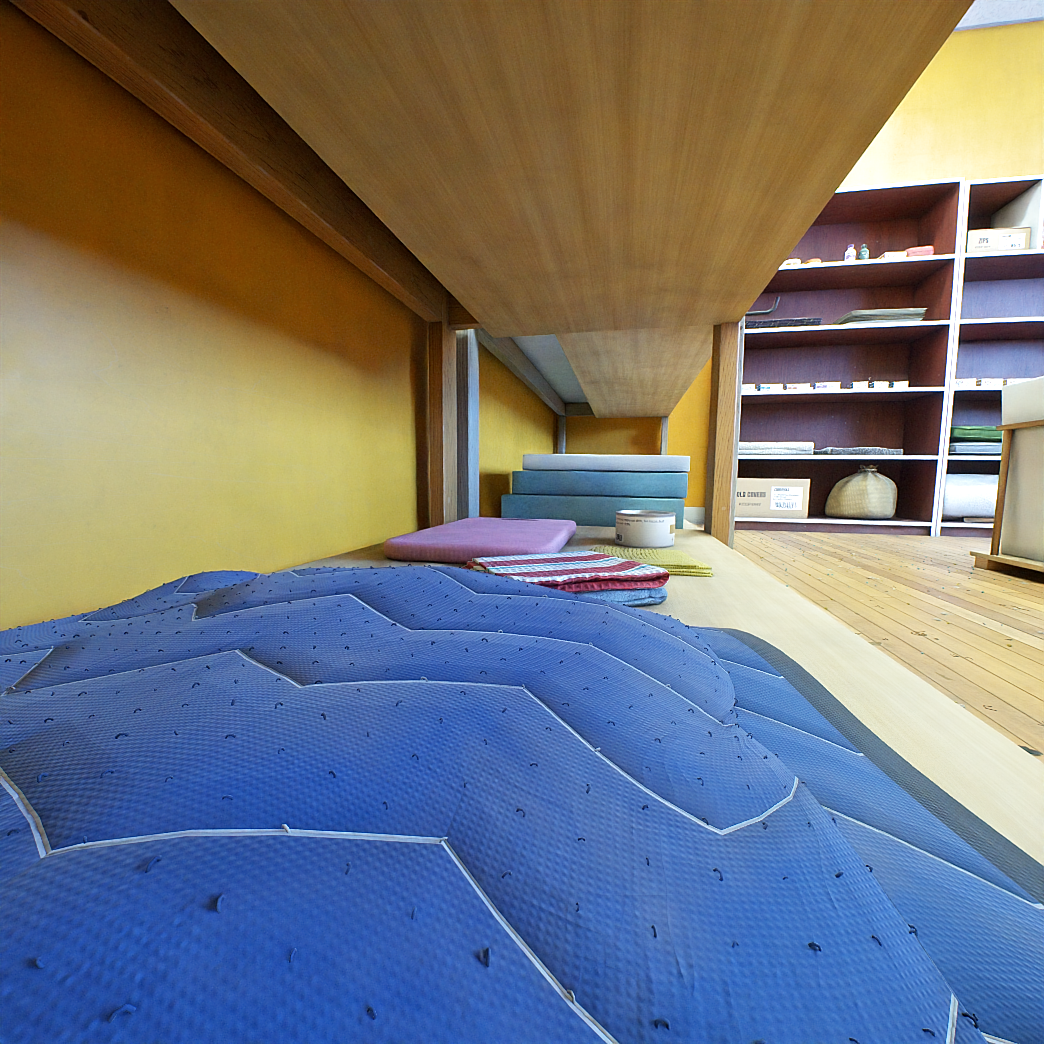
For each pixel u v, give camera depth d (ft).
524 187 1.596
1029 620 3.287
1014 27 8.040
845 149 1.372
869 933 0.300
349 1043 0.186
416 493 3.652
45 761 0.324
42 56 1.213
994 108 8.255
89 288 1.369
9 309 1.184
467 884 0.270
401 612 0.719
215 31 1.007
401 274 2.784
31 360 1.237
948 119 8.443
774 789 0.431
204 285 1.756
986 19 8.005
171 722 0.370
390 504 3.250
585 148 1.398
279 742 0.344
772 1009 0.242
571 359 5.056
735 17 0.974
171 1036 0.172
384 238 2.575
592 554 1.757
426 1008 0.206
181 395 1.683
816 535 8.272
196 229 1.710
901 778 0.540
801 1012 0.243
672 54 1.069
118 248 1.444
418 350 3.603
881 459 8.508
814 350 9.368
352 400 2.757
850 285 8.965
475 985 0.221
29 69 1.187
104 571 1.443
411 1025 0.199
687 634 0.842
